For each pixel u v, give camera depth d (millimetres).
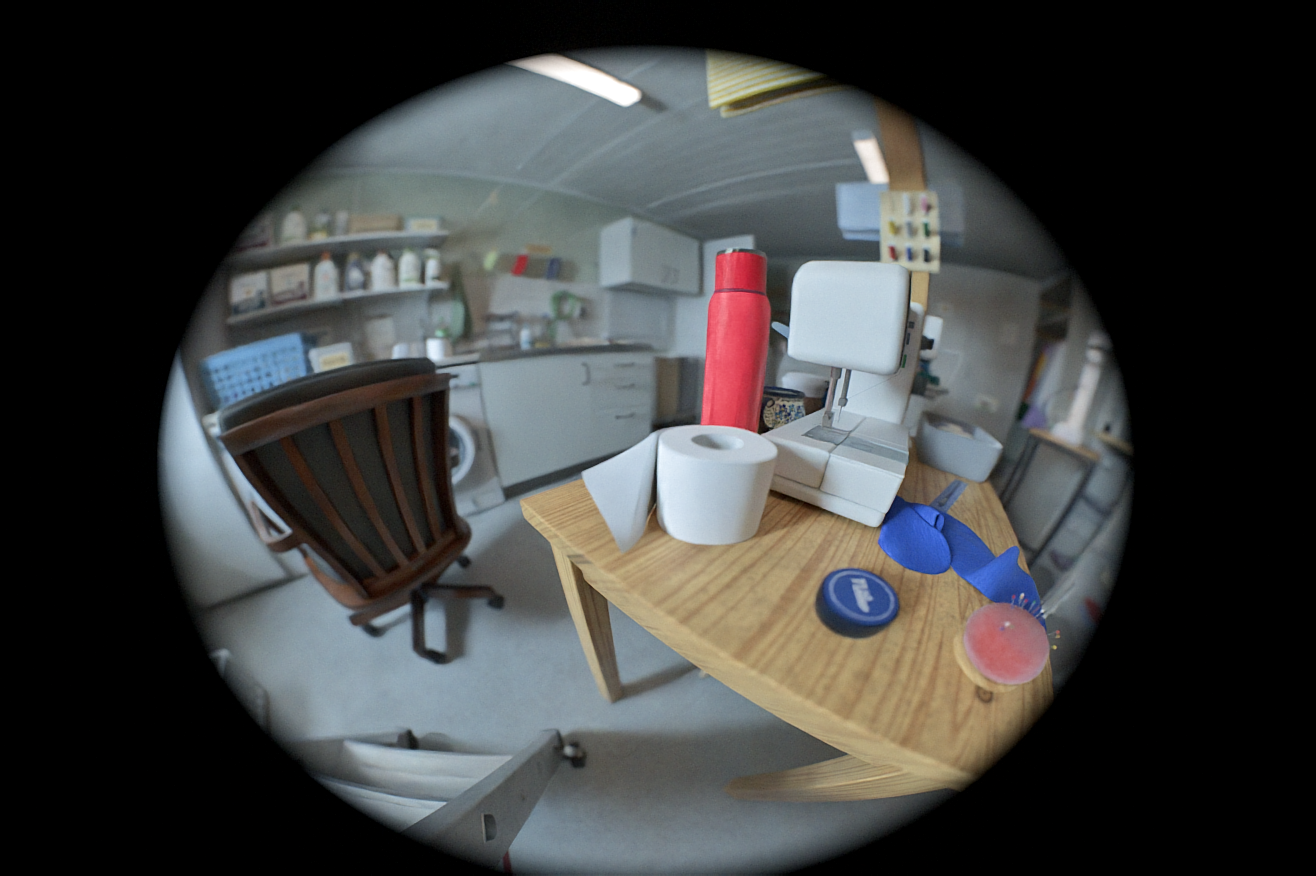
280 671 419
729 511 228
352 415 397
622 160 1102
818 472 271
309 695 401
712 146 920
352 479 424
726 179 1281
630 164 1151
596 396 1738
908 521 247
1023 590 137
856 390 428
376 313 1134
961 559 193
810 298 219
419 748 397
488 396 1300
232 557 547
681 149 974
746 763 442
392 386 425
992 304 1292
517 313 1619
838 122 516
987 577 154
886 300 174
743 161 1036
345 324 1037
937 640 128
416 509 617
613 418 1892
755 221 1936
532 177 1207
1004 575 149
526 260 1511
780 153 887
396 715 465
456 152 763
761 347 357
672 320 2656
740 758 458
